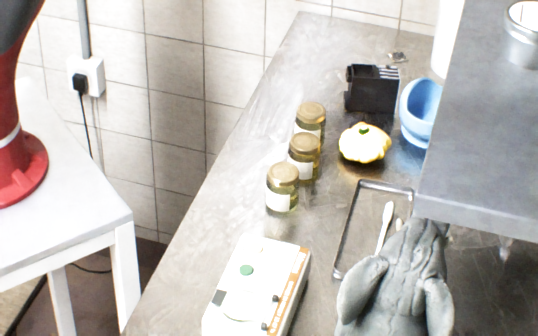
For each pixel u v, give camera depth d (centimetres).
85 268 254.4
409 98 159.8
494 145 85.7
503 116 89.5
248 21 197.1
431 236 105.9
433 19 182.7
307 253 127.2
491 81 94.4
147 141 227.2
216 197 143.8
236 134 156.7
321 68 173.6
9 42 123.2
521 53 95.9
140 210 242.6
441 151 84.8
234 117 213.9
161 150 227.4
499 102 91.4
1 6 119.8
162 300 126.4
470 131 87.4
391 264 104.7
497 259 134.2
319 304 126.6
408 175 149.2
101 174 143.6
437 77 172.3
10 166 137.9
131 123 225.3
